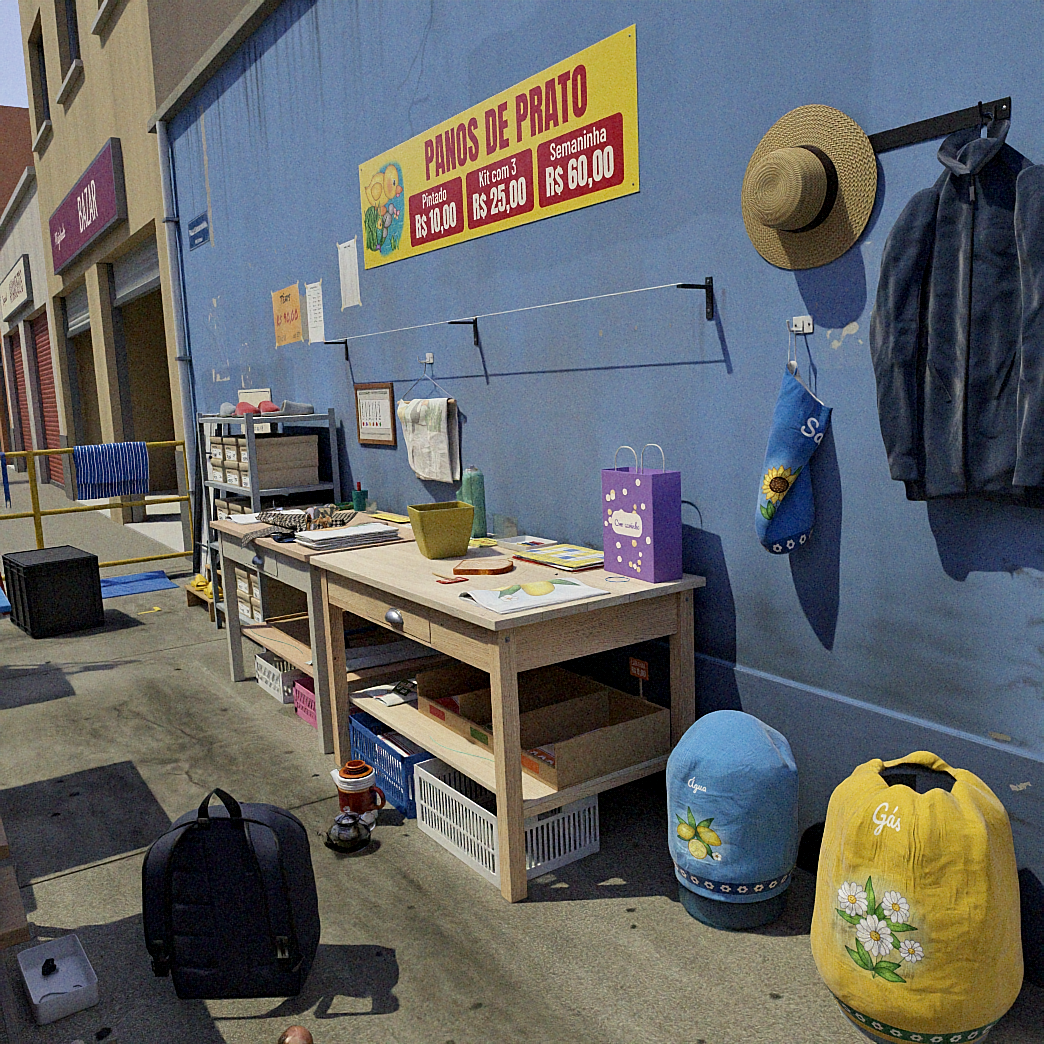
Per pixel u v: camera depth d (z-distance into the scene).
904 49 1.944
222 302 6.071
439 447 3.734
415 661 3.627
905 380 1.917
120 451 6.802
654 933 2.193
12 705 4.070
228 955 1.997
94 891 2.483
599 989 1.997
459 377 3.642
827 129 2.091
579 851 2.552
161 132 6.606
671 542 2.548
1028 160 1.715
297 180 4.777
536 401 3.224
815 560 2.302
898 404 1.941
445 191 3.560
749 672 2.527
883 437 1.972
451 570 2.840
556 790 2.416
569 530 3.152
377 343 4.215
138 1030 1.921
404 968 2.100
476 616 2.272
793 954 2.087
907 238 1.890
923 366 1.921
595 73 2.762
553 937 2.195
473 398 3.572
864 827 1.753
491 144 3.263
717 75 2.377
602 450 2.953
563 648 2.379
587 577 2.652
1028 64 1.740
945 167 1.902
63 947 2.177
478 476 3.377
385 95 3.878
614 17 2.669
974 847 1.676
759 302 2.353
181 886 1.973
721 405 2.504
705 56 2.403
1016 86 1.763
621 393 2.843
